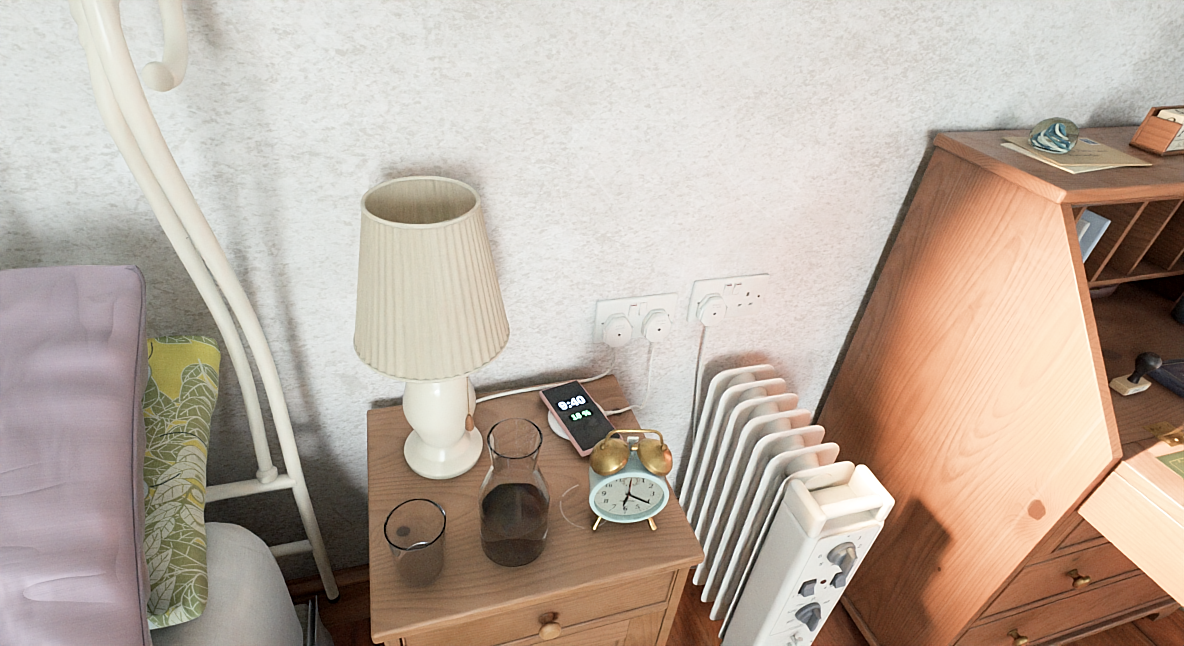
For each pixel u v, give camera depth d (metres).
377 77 0.703
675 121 0.846
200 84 0.656
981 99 0.980
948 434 1.015
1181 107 0.957
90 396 0.517
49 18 0.587
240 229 0.760
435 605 0.707
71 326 0.540
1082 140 0.960
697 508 1.278
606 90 0.791
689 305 1.059
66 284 0.554
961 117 0.990
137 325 0.578
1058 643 1.268
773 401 1.064
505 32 0.714
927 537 1.084
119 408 0.533
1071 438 0.824
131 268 0.586
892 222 1.087
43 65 0.607
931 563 1.082
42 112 0.630
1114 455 0.780
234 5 0.624
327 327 0.879
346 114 0.717
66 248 0.714
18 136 0.636
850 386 1.231
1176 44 1.031
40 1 0.578
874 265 1.140
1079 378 0.805
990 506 0.955
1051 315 0.831
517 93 0.760
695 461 1.244
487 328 0.711
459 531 0.789
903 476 1.122
